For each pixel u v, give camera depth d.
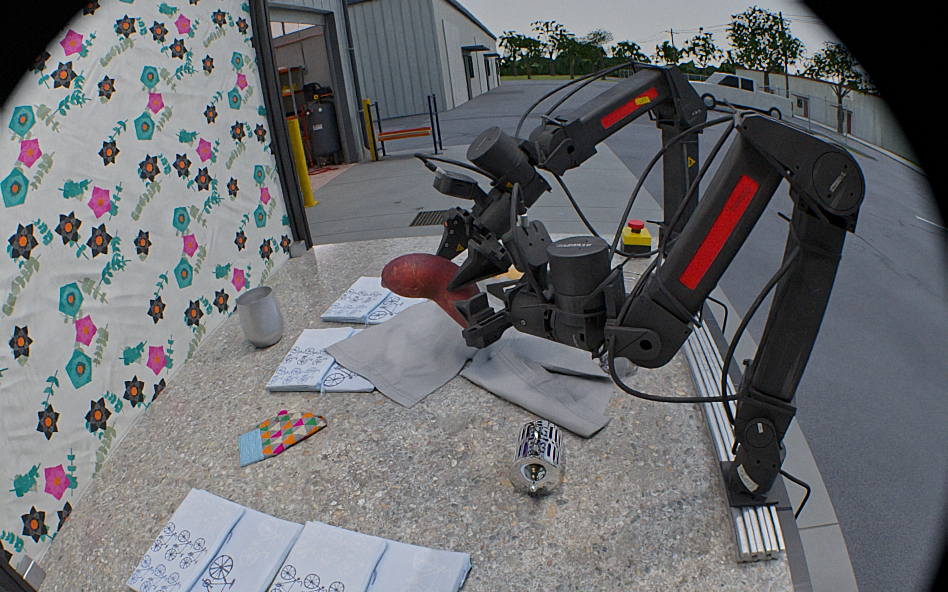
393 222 3.846
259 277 1.181
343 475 0.622
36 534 0.507
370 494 0.591
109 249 0.672
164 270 0.830
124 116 0.624
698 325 0.394
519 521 0.532
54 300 0.559
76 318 0.614
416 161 6.094
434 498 0.575
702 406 0.626
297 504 0.588
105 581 0.488
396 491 0.590
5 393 0.466
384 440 0.667
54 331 0.566
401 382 0.766
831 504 1.193
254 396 0.789
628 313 0.436
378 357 0.808
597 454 0.597
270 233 1.211
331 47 5.571
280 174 1.208
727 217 0.329
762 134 0.257
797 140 0.241
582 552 0.486
